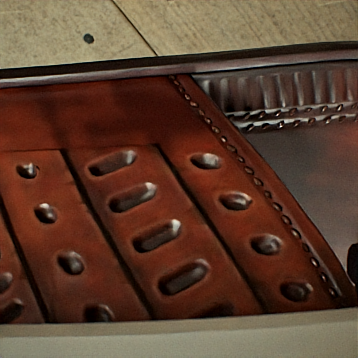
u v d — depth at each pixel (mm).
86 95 119
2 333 61
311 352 54
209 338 58
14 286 96
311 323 59
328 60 117
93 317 95
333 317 61
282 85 122
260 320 62
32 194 104
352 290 92
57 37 415
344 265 140
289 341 56
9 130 114
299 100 123
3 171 108
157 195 101
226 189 101
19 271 97
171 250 96
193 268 96
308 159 128
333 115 123
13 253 98
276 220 97
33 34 420
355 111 123
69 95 120
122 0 383
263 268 94
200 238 96
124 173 104
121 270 95
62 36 414
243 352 55
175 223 98
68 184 104
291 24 357
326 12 346
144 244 99
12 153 110
